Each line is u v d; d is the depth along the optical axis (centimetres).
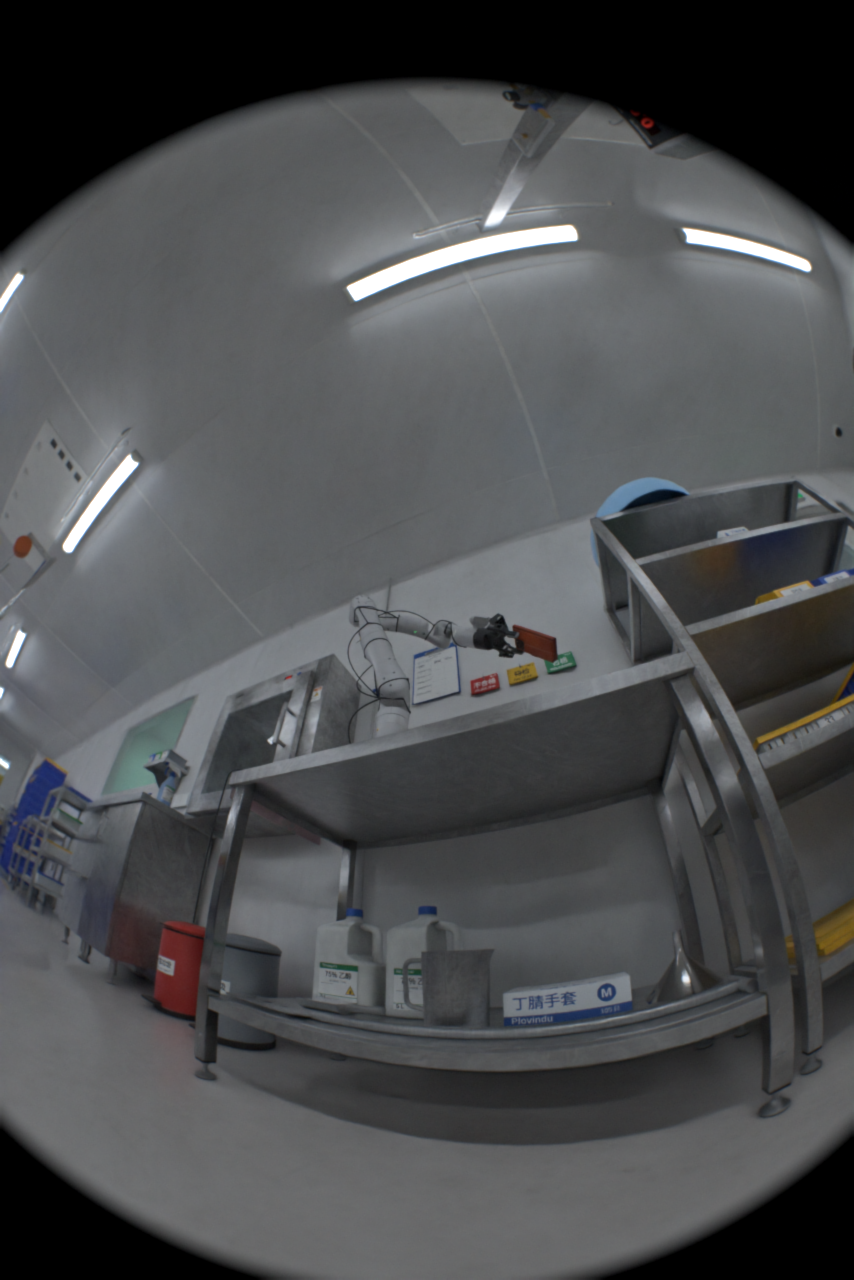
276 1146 21.3
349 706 170.3
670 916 74.7
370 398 151.7
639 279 85.7
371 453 175.5
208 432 153.8
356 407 155.0
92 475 153.3
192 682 298.3
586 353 127.2
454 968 55.3
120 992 73.9
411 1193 14.2
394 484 190.1
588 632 147.9
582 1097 39.3
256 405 147.2
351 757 75.9
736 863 37.7
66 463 139.0
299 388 143.6
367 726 167.6
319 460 176.4
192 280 79.4
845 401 85.9
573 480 185.0
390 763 82.3
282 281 94.6
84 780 313.2
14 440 105.6
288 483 185.2
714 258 55.6
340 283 100.7
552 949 83.4
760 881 32.5
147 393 125.2
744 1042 34.6
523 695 142.5
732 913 60.5
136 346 99.6
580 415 154.9
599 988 48.3
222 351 119.0
